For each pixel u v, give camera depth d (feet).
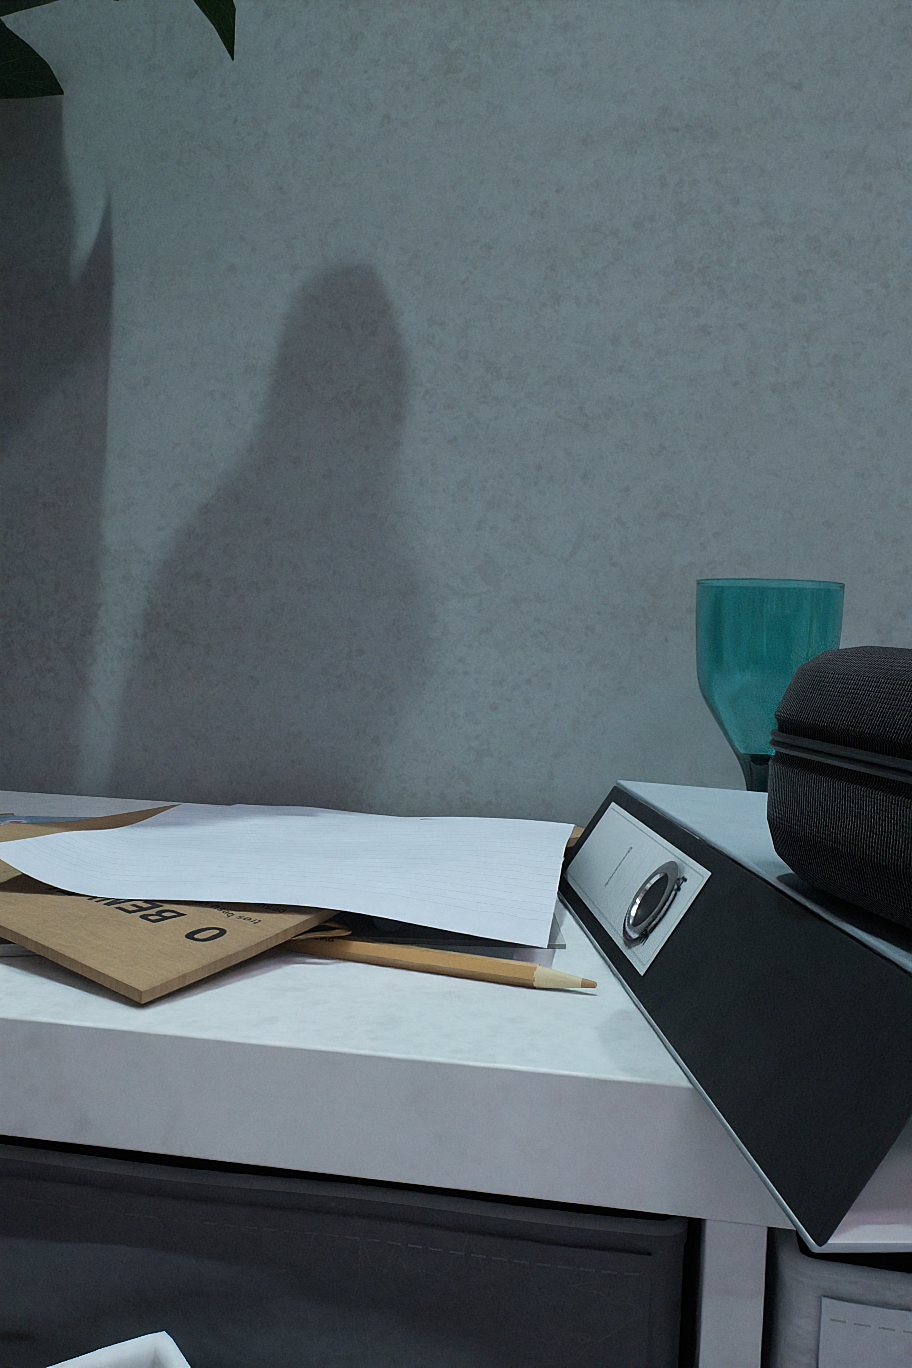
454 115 2.351
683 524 2.304
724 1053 0.980
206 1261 1.093
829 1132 0.789
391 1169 1.053
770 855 1.218
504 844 1.652
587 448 2.330
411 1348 1.064
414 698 2.408
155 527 2.489
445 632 2.392
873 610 2.250
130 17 2.458
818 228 2.242
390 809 2.425
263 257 2.428
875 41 2.213
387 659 2.414
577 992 1.248
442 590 2.390
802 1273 0.991
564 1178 1.027
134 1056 1.091
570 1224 1.053
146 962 1.197
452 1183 1.044
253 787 2.473
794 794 0.995
